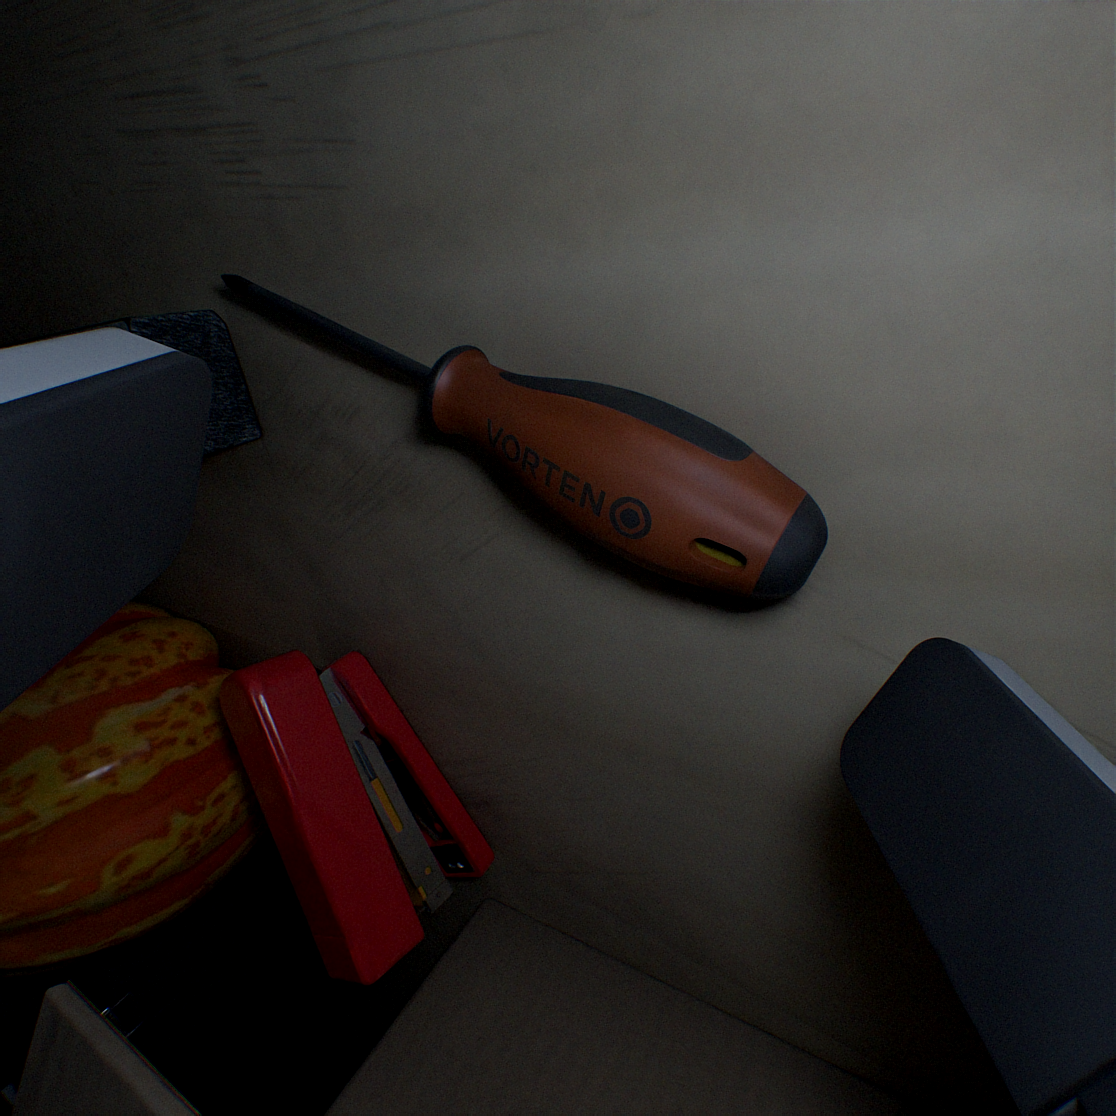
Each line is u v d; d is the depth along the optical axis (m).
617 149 0.102
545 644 0.157
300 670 0.185
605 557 0.137
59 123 0.174
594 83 0.100
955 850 0.060
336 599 0.198
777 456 0.109
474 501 0.150
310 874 0.174
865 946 0.143
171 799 0.207
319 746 0.181
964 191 0.082
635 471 0.096
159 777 0.204
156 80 0.148
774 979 0.163
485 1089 0.168
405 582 0.176
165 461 0.054
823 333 0.097
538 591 0.151
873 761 0.073
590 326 0.117
